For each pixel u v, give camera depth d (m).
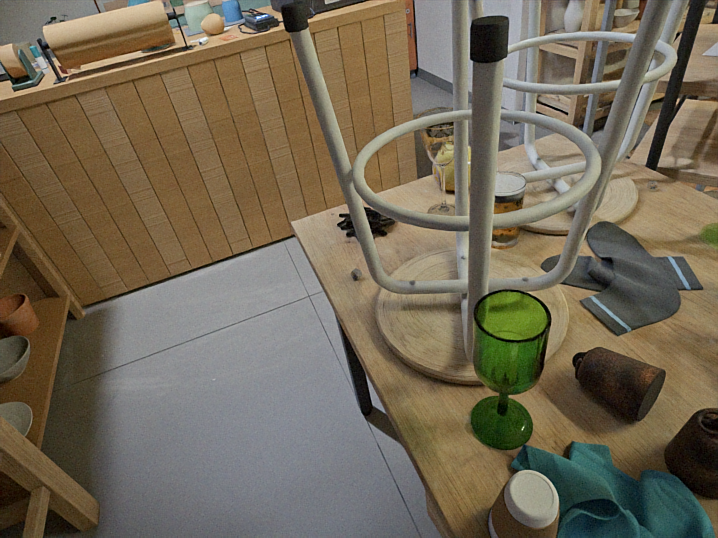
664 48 0.750
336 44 1.824
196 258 2.133
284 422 1.460
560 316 0.678
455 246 0.873
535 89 0.711
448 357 0.652
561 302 0.699
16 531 1.319
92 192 1.807
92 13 3.164
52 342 1.724
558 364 0.636
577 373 0.593
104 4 3.143
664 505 0.459
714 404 0.558
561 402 0.591
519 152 1.116
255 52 1.736
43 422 1.446
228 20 1.987
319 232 0.982
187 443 1.456
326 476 1.302
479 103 0.343
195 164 1.890
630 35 0.823
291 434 1.423
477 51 0.315
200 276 2.137
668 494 0.464
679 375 0.595
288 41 1.755
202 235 2.079
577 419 0.570
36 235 1.822
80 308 2.020
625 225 0.843
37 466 1.121
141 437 1.500
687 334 0.641
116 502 1.339
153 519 1.283
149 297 2.074
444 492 0.527
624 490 0.497
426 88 3.598
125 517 1.300
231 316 1.888
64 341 1.930
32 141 1.638
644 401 0.526
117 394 1.659
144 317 1.970
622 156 0.907
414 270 0.810
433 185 1.059
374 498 1.234
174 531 1.249
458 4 0.614
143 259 2.042
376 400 1.470
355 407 1.462
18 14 3.029
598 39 0.865
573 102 2.437
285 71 1.812
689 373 0.595
